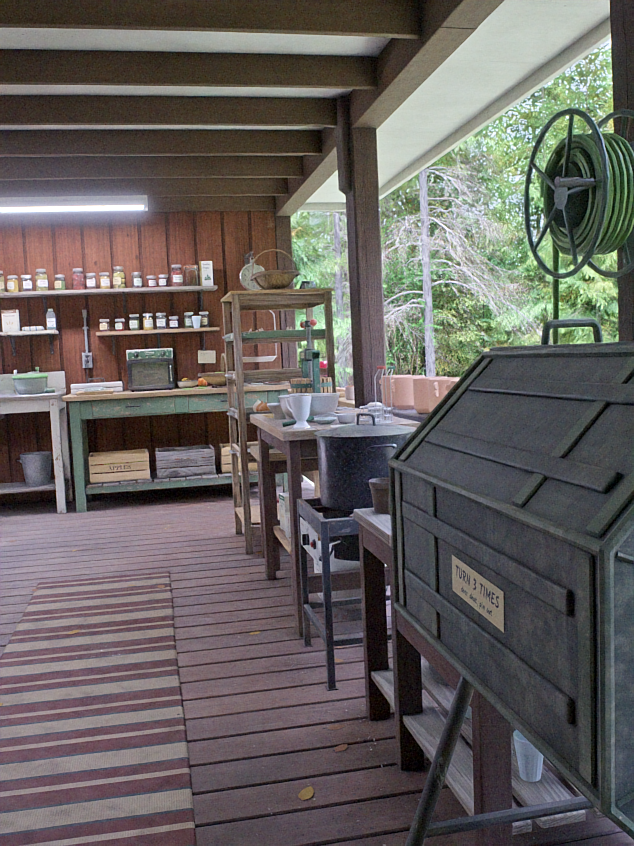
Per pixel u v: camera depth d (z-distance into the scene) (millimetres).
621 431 767
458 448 1045
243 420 4419
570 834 1766
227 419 6753
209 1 2918
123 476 6107
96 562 4451
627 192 1660
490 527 880
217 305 6670
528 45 3610
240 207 6600
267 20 2964
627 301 1864
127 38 3323
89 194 5777
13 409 5864
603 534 672
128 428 6597
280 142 4816
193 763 2172
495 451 947
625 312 1875
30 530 5405
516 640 831
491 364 1196
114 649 3057
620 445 750
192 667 2862
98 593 3819
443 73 3944
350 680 2683
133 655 2982
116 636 3200
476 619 936
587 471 752
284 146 4822
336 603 3027
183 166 5304
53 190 5726
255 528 4481
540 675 775
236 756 2201
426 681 2276
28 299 6379
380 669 2373
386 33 3057
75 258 6417
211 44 3437
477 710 1531
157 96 4071
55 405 5912
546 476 813
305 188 5664
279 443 3325
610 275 1814
